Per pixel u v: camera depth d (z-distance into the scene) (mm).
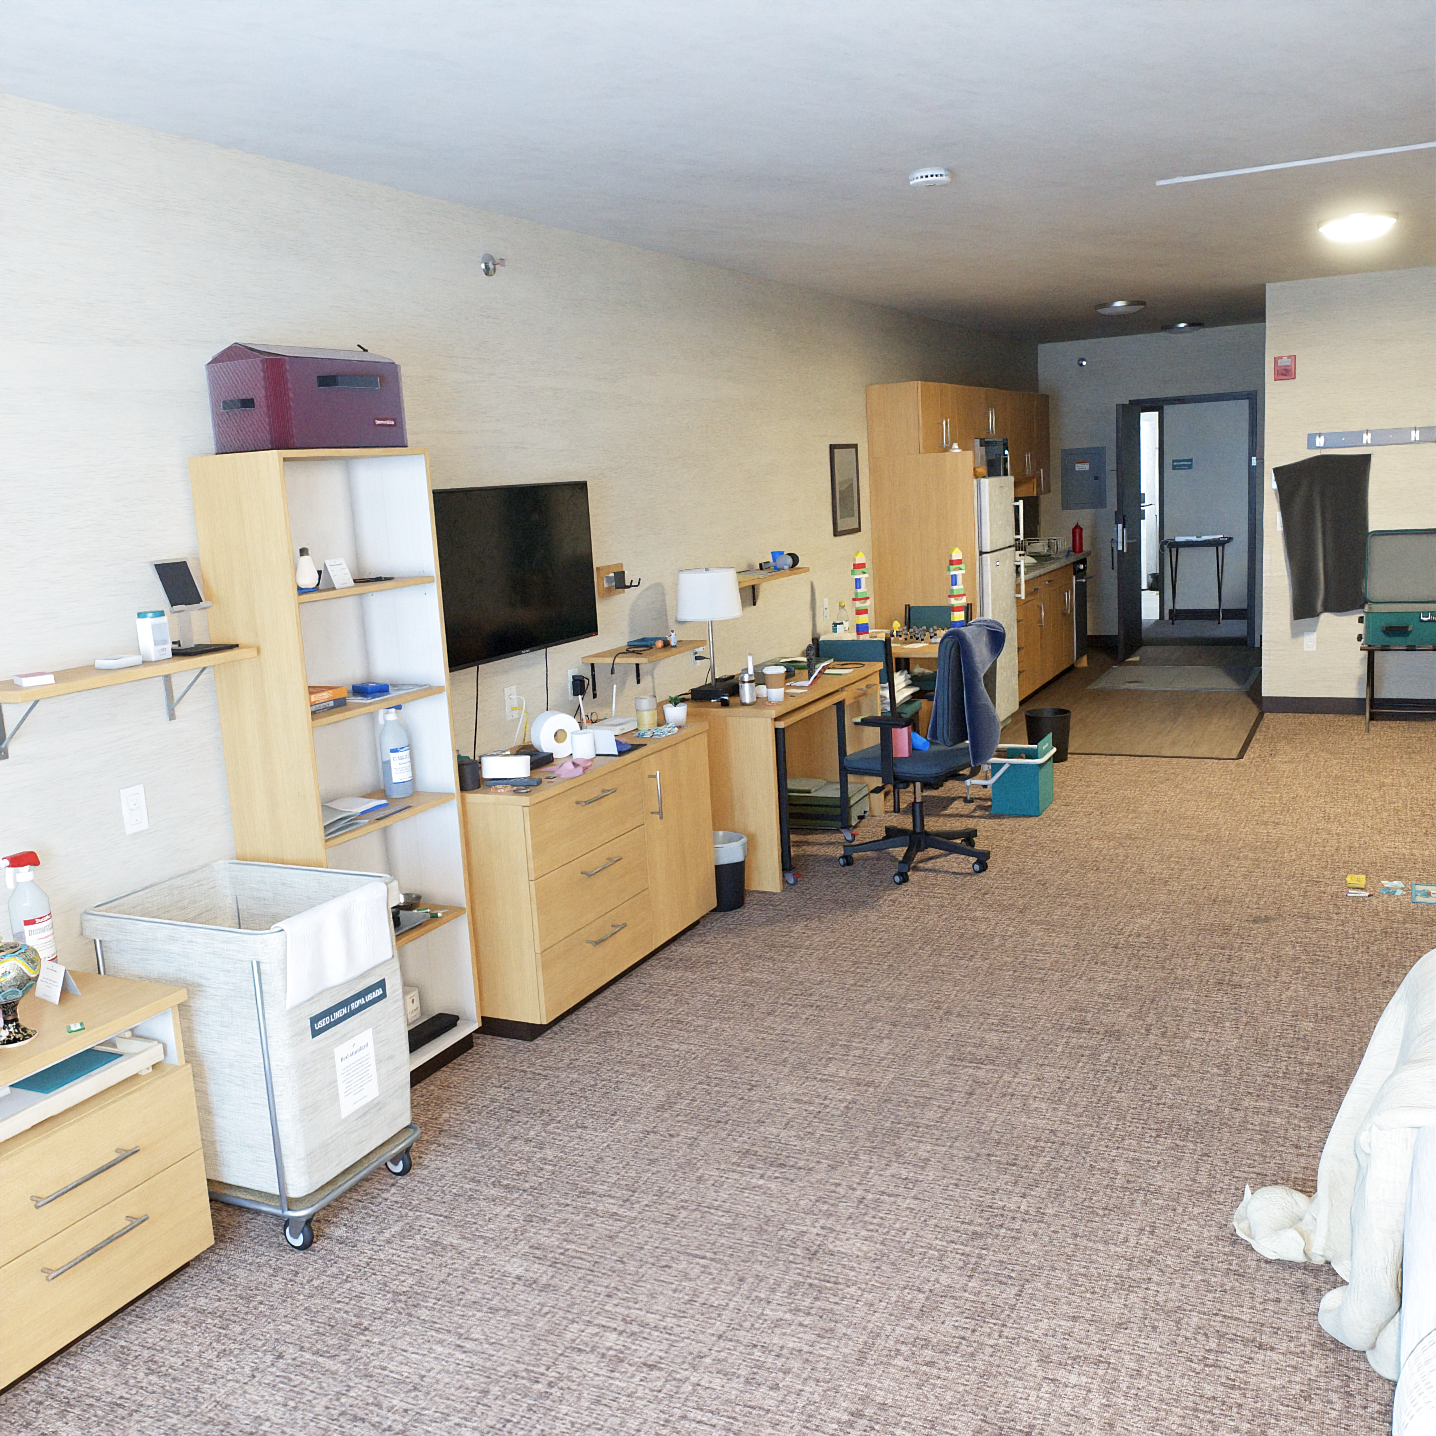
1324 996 4223
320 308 3967
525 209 4699
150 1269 2918
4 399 3075
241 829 3670
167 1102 2949
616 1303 2868
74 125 3221
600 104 3443
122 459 3363
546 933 4173
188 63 2930
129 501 3385
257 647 3529
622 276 5497
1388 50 3383
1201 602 13445
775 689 5617
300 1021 3050
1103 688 9902
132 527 3395
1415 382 8000
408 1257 3087
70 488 3233
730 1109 3710
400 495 3964
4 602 3087
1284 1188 2959
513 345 4833
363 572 4073
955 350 9626
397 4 2651
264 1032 3009
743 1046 4112
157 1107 2925
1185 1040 3970
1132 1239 2987
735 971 4733
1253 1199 2952
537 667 5015
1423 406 8004
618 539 5516
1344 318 8100
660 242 5524
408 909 4093
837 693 6126
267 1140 3078
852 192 4745
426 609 3997
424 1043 4040
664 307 5816
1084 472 11812
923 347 8980
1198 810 6455
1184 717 8680
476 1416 2545
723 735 5575
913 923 5116
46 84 3015
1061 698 9612
